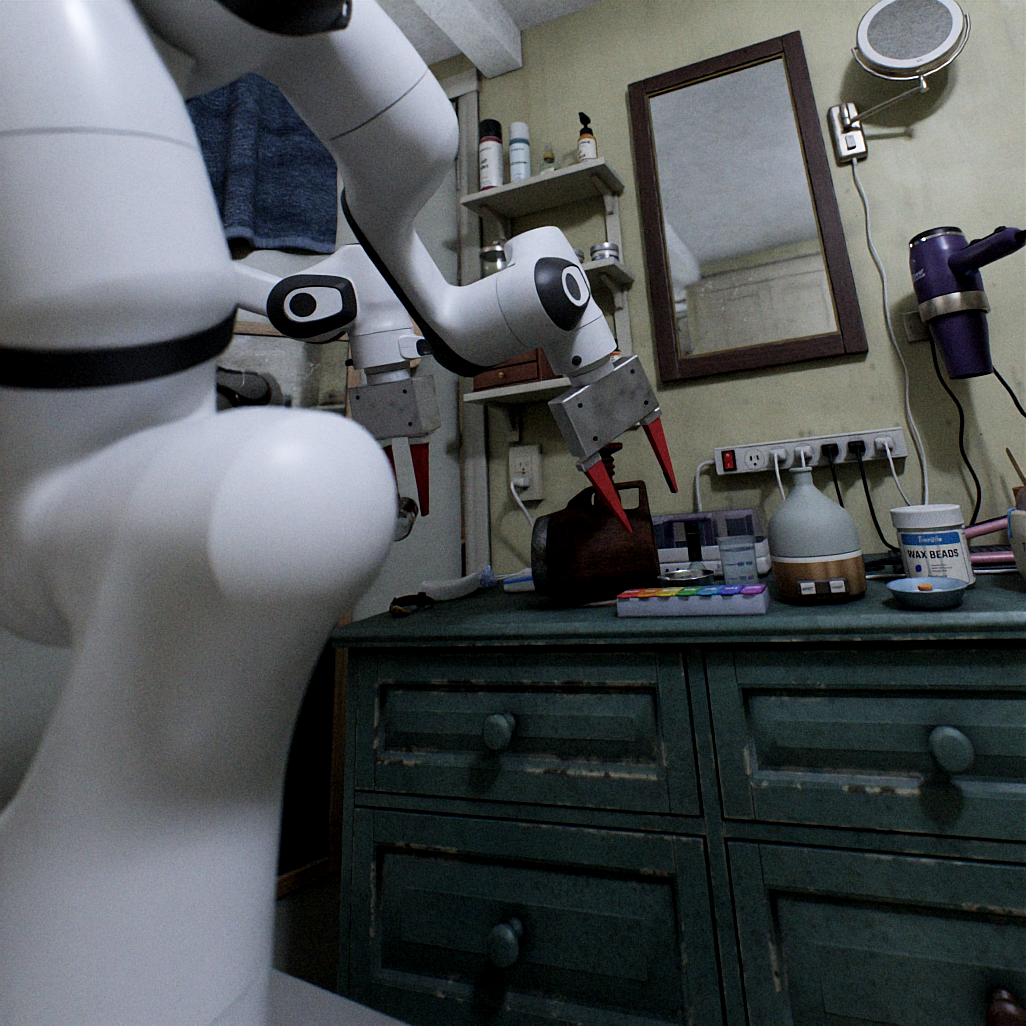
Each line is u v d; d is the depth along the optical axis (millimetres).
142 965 226
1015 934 547
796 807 621
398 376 841
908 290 1126
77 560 248
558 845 690
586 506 889
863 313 1144
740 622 665
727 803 642
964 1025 540
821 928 593
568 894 678
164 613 230
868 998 567
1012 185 1108
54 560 256
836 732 625
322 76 437
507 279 631
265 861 272
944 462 1039
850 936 584
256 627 237
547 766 717
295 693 281
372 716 807
